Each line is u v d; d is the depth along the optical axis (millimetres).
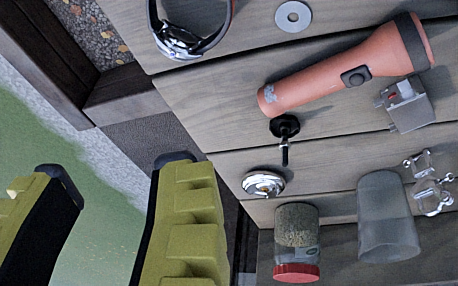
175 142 1905
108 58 1372
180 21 262
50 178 91
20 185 87
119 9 253
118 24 267
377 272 512
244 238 692
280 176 446
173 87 331
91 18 1180
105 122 1345
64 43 1220
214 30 267
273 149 410
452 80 275
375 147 384
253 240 687
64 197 95
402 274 492
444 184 443
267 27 260
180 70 316
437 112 316
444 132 343
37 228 80
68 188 97
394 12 229
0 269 65
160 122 1754
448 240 492
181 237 67
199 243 65
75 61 1284
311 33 259
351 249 557
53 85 1162
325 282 538
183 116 371
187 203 75
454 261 467
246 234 697
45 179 90
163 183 83
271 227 643
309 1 234
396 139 366
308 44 270
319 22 249
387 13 231
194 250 64
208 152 432
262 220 615
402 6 222
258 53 287
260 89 303
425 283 467
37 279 76
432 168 353
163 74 323
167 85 330
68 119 1350
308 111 343
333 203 526
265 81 312
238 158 436
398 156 395
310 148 401
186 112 364
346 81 251
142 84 1203
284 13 244
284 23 252
